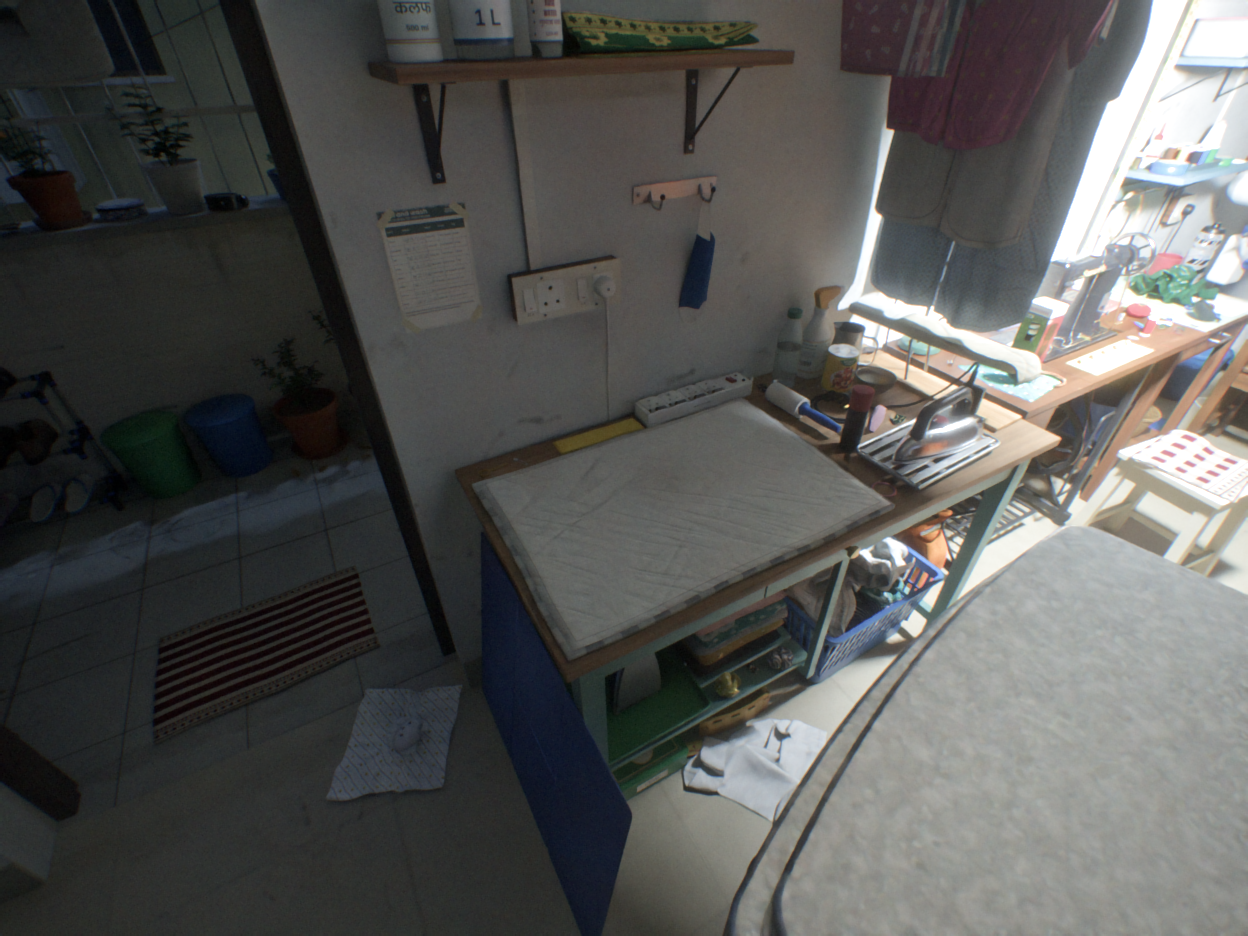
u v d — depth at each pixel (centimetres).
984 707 60.9
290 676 174.4
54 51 168.8
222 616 192.5
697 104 111.9
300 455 264.9
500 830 141.4
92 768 154.3
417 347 110.4
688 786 147.8
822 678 170.7
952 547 214.9
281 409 258.1
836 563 125.5
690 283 130.6
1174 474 173.6
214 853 138.2
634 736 133.5
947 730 59.0
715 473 121.5
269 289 242.6
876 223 152.3
